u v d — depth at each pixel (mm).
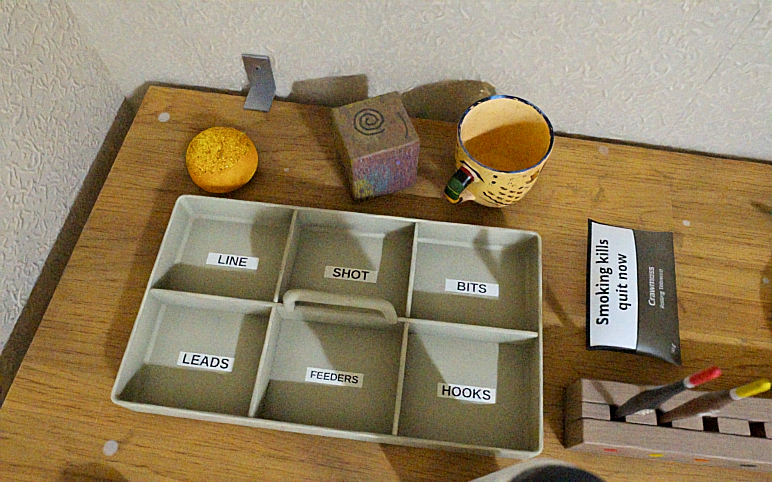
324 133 595
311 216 518
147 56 608
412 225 512
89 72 604
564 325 500
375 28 527
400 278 514
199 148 540
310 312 468
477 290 509
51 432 448
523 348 485
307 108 610
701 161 588
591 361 485
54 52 545
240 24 547
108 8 552
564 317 503
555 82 555
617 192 567
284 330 488
